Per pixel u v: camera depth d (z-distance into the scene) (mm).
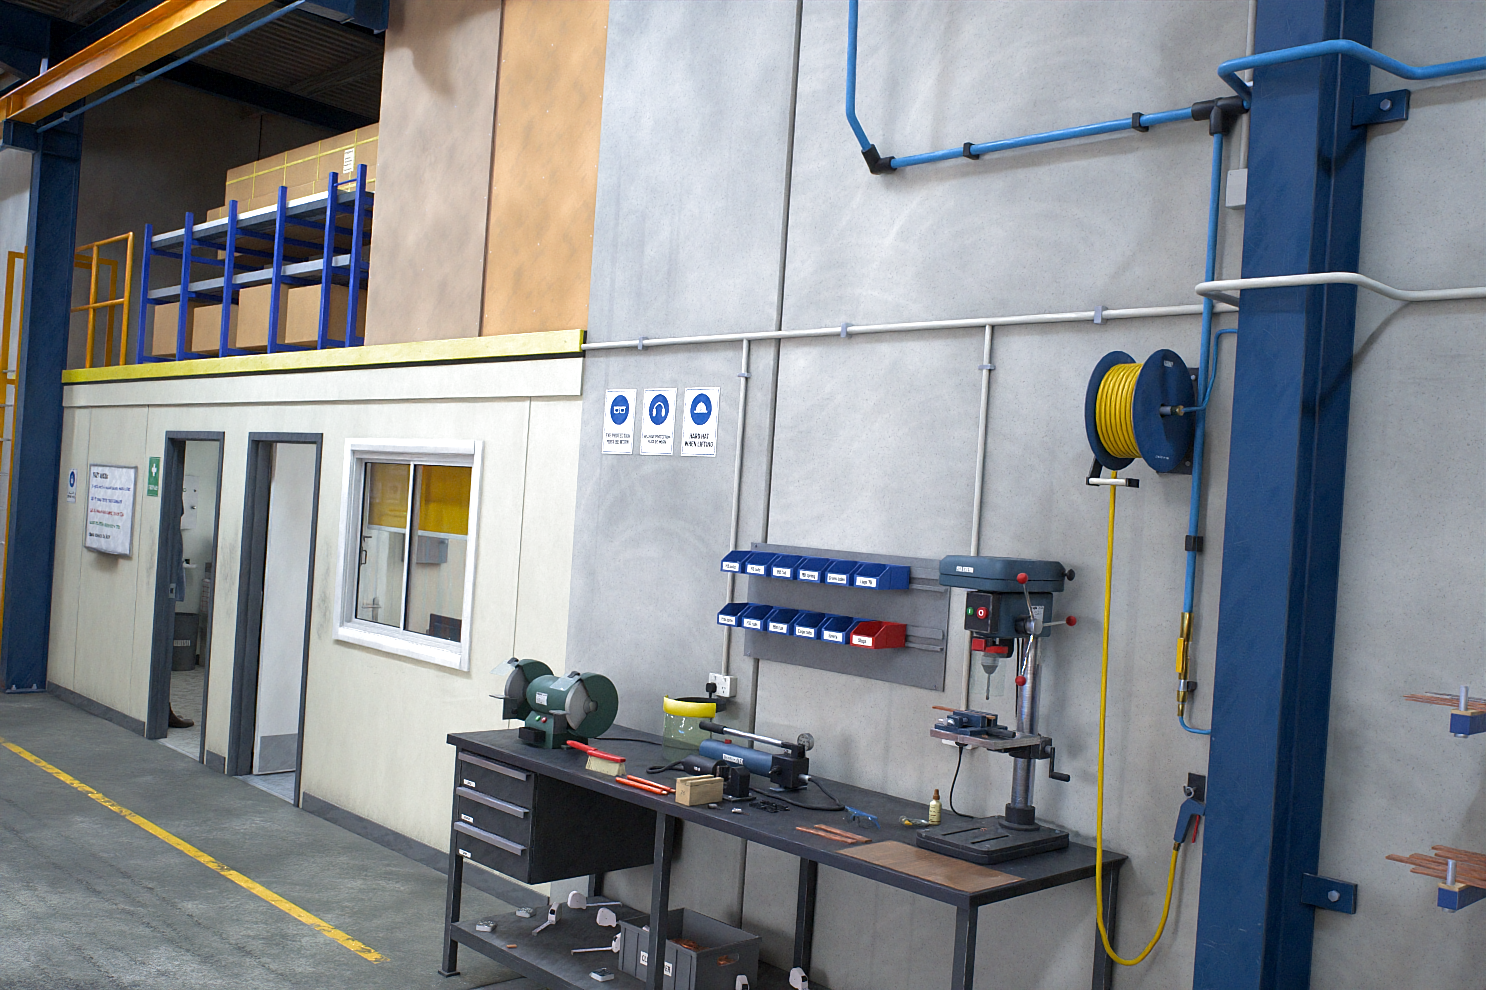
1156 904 3806
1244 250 3395
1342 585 3478
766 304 5043
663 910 4241
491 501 6285
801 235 4930
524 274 6187
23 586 10585
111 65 8785
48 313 10619
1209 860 3385
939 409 4441
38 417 10604
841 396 4753
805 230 4917
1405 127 3416
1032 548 4159
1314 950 3483
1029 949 4097
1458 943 3236
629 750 4995
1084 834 3982
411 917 5729
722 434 5182
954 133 4449
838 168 4814
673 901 5256
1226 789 3363
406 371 6861
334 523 7365
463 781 5049
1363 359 3466
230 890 5923
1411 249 3393
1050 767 3905
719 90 5287
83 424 10322
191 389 8818
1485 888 2770
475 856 4969
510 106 6336
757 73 5137
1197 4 3845
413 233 6940
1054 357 4134
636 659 5484
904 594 4498
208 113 12622
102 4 10107
